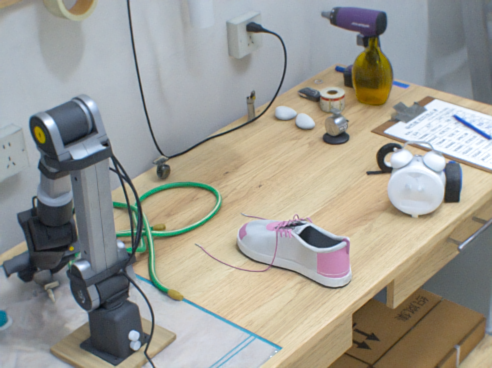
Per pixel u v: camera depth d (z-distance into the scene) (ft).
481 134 7.434
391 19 9.344
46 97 6.507
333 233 6.515
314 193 6.948
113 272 5.342
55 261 5.840
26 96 6.381
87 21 6.565
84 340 5.676
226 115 7.959
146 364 5.534
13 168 6.342
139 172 7.404
